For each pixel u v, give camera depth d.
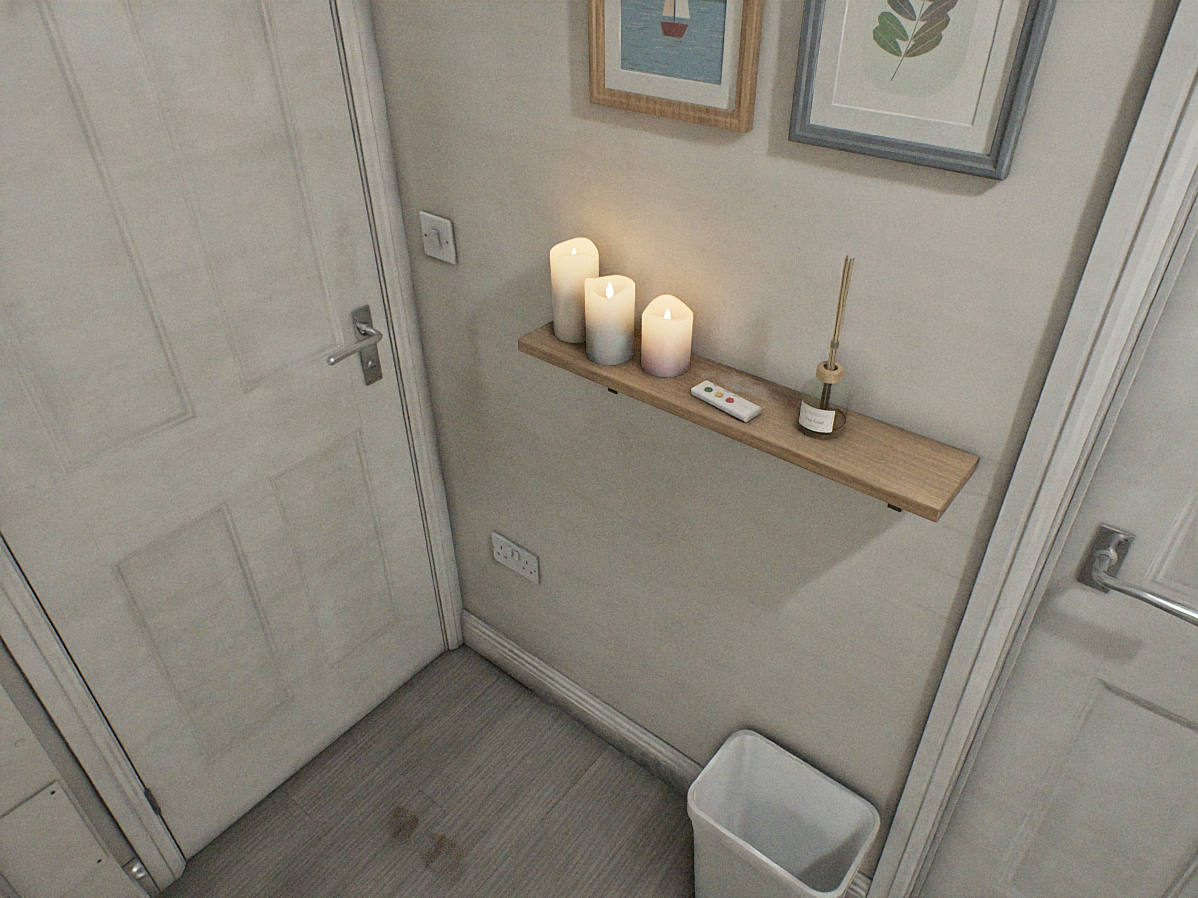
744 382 1.247
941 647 1.281
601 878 1.803
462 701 2.179
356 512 1.861
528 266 1.475
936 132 0.936
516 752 2.055
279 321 1.533
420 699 2.186
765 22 1.008
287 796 1.968
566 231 1.377
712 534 1.493
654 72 1.130
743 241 1.170
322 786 1.987
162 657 1.609
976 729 1.348
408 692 2.205
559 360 1.322
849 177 1.030
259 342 1.516
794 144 1.056
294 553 1.765
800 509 1.333
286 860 1.844
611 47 1.149
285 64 1.365
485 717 2.138
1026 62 0.842
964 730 1.316
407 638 2.163
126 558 1.469
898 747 1.443
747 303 1.214
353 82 1.461
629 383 1.249
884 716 1.429
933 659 1.302
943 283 1.017
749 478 1.372
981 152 0.916
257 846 1.871
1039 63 0.851
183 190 1.316
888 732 1.441
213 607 1.651
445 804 1.946
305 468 1.710
